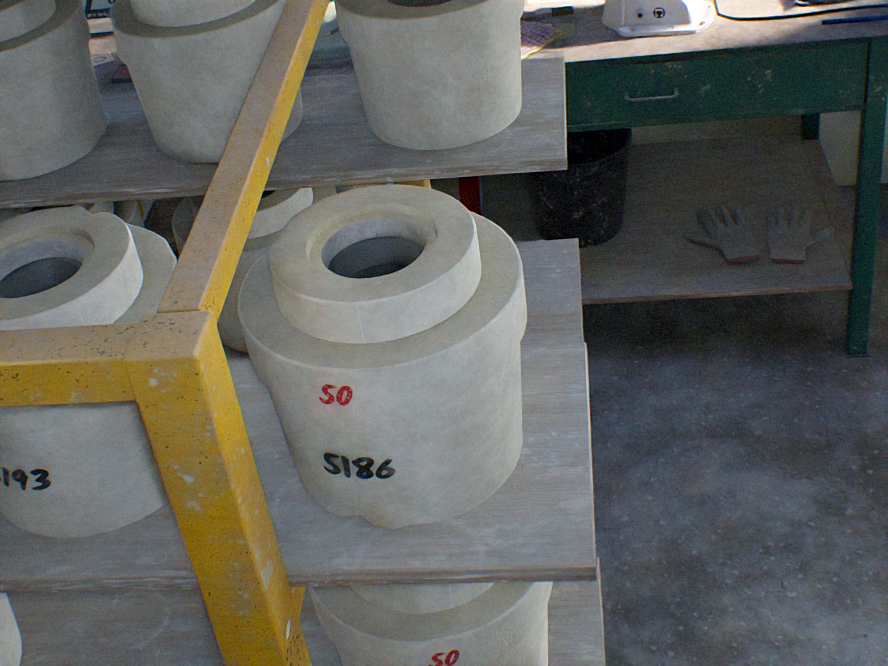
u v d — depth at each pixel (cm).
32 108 125.3
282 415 80.5
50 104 126.3
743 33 242.2
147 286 83.0
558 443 86.3
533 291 142.4
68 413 77.7
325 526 82.7
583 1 265.2
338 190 331.7
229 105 122.9
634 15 247.9
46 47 123.2
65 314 77.4
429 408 74.6
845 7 244.0
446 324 75.1
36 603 113.3
